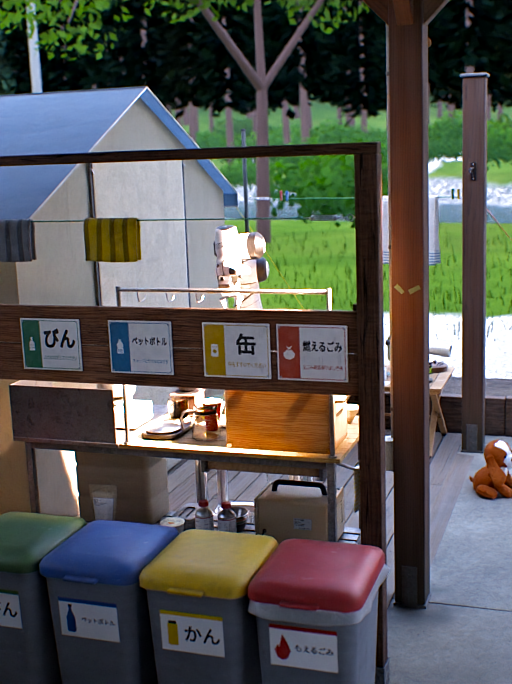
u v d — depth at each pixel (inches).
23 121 192.81
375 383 120.80
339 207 850.61
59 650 122.55
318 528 143.56
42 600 124.13
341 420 136.82
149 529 127.82
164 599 115.53
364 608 110.03
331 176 842.87
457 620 147.22
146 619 121.69
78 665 122.00
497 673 132.23
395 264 142.25
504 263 535.76
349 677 110.47
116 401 149.11
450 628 144.90
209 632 114.59
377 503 123.81
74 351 134.66
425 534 149.49
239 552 119.53
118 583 116.41
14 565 120.84
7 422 165.01
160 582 114.55
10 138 187.08
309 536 144.28
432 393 217.92
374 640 120.14
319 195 837.62
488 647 139.07
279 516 145.20
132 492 155.02
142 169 199.80
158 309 129.58
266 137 726.57
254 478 212.15
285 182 979.21
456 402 238.10
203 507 144.05
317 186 874.38
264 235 740.41
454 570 164.27
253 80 711.77
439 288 455.04
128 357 132.17
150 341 130.63
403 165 139.09
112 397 139.50
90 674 121.74
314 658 110.90
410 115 137.42
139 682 121.10
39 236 165.01
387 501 195.70
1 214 160.09
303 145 118.04
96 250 130.13
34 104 199.15
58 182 166.24
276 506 145.04
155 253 206.82
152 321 129.99
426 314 144.43
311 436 132.77
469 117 210.66
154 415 154.97
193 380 129.98
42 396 143.23
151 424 145.68
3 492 168.13
